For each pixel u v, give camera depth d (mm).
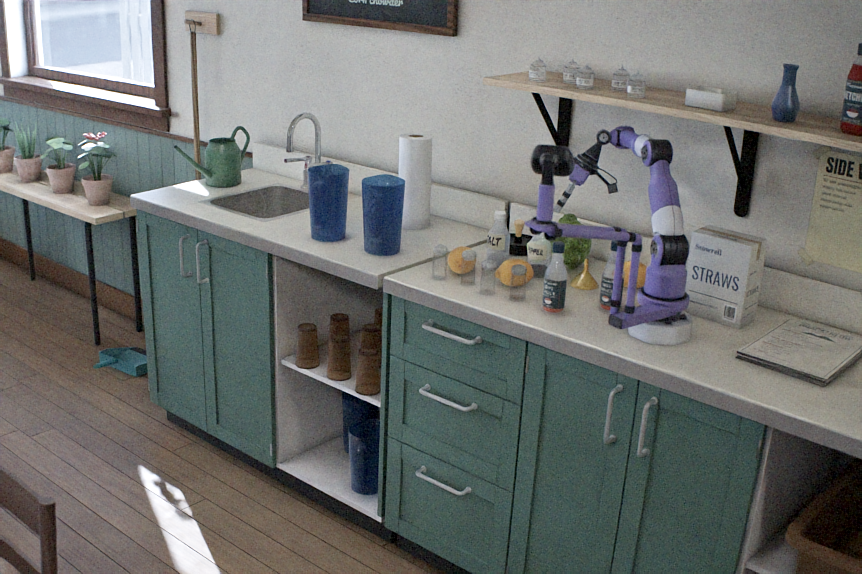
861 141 2086
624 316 2257
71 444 3781
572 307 2556
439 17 3097
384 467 3053
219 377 3509
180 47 4081
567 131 2898
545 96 2924
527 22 2893
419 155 3064
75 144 4873
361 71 3415
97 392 4187
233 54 3860
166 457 3698
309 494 3435
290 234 3111
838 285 2450
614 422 2371
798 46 2350
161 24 4106
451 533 2892
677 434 2261
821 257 2460
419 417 2855
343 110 3528
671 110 2372
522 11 2893
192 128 4173
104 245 4930
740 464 2155
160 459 3684
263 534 3248
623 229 2195
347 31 3407
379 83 3373
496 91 3044
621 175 2819
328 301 3356
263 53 3737
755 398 2081
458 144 3209
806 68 2352
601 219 2909
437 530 2931
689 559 2327
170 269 3541
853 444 1929
